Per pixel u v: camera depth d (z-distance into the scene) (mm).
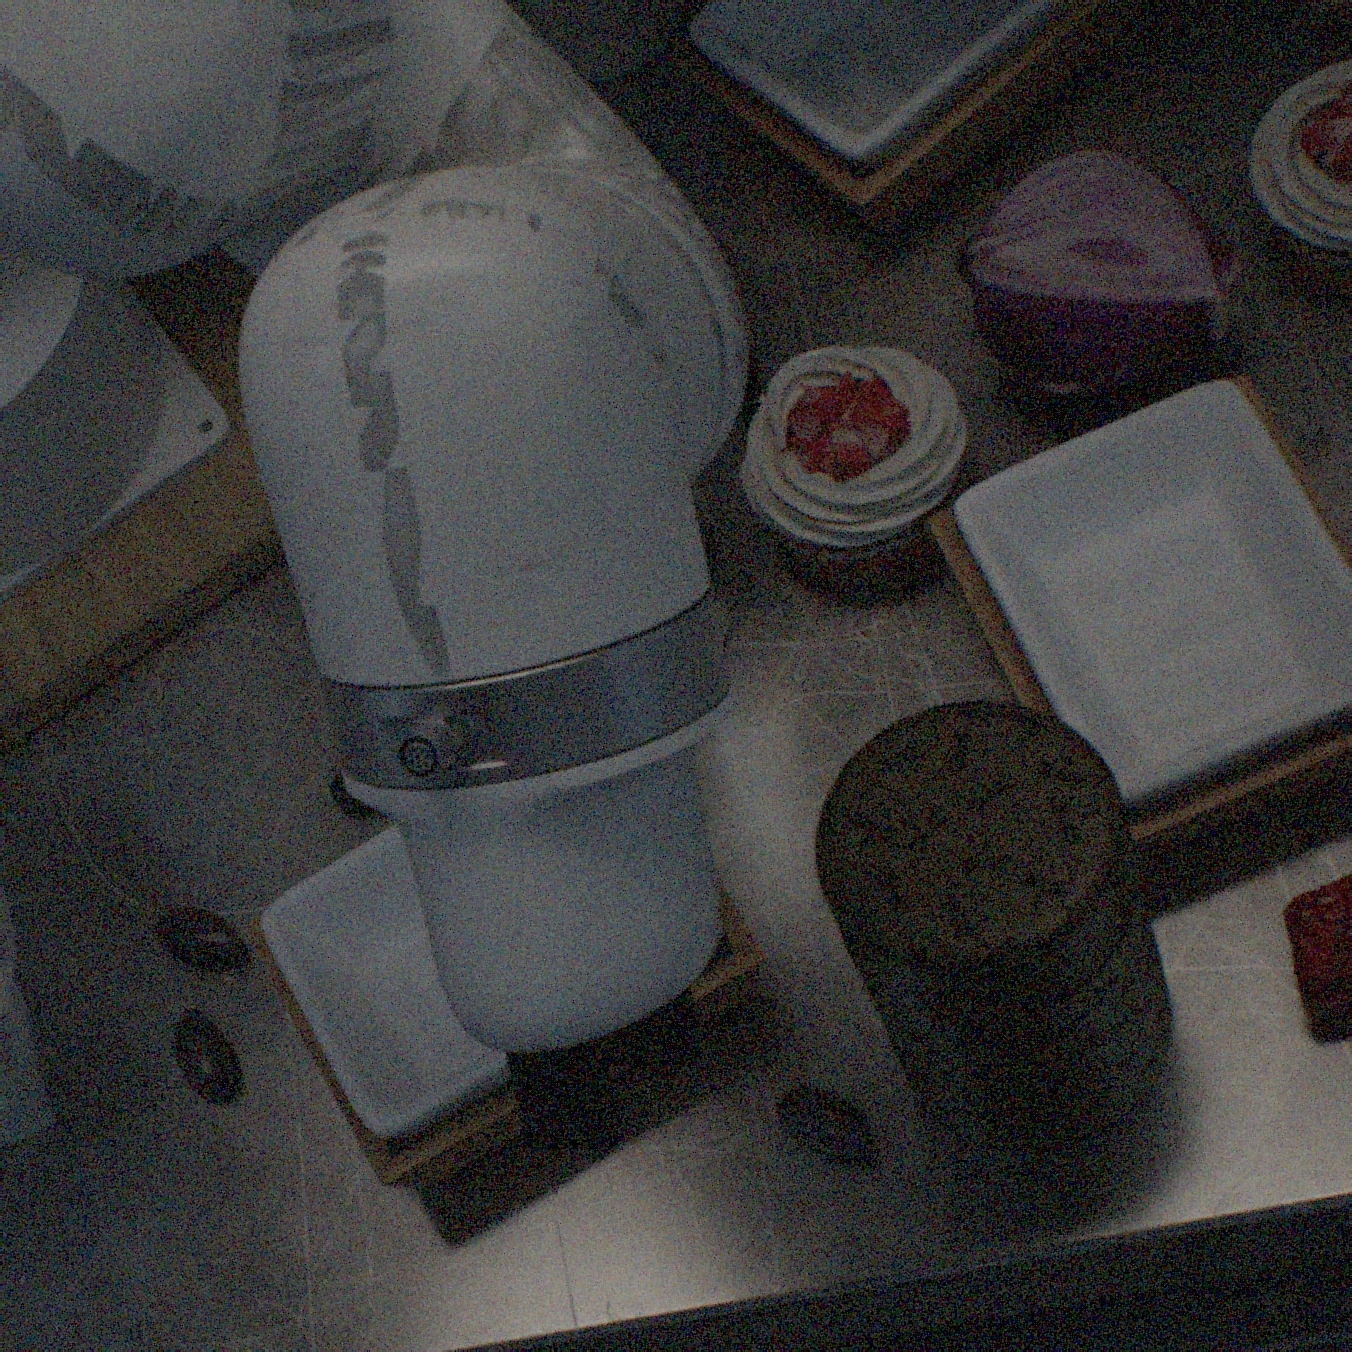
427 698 625
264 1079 1007
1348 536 971
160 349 1124
